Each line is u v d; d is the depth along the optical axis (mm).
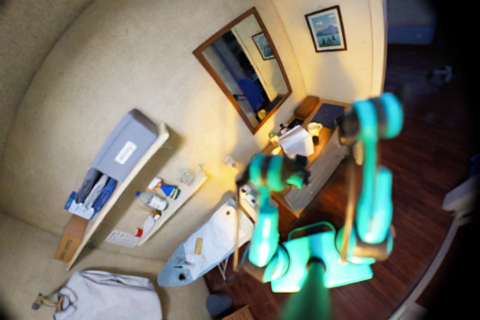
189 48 644
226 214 985
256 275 348
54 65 393
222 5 588
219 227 1052
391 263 550
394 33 1156
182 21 563
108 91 571
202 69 725
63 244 519
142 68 597
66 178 619
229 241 923
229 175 1184
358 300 561
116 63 532
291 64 962
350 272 287
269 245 341
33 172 501
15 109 346
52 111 468
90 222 645
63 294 384
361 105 199
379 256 183
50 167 550
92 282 566
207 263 906
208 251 971
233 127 988
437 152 571
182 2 513
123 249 1044
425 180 605
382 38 357
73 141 575
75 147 591
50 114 467
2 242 324
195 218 1249
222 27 652
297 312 64
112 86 570
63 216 681
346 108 854
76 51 420
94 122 596
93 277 597
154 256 1271
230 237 938
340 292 695
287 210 1515
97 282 599
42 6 180
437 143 587
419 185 638
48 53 354
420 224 511
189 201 1118
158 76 648
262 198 370
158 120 748
